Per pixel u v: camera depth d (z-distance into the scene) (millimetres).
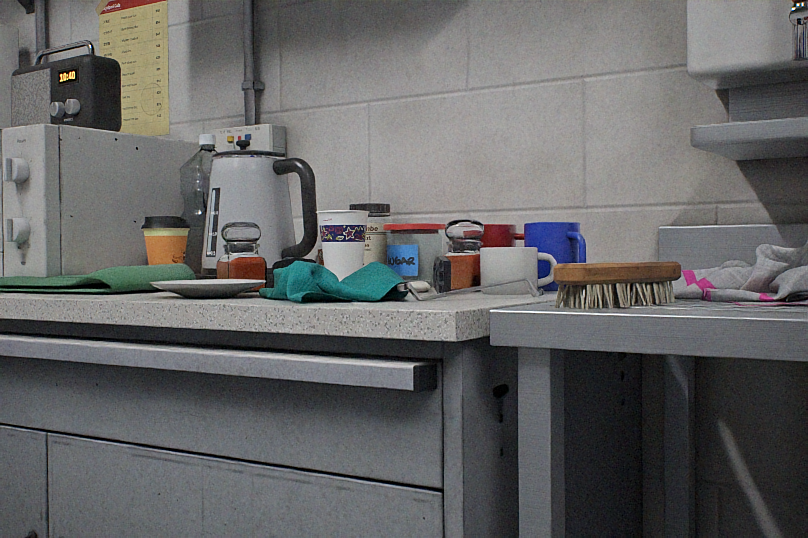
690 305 926
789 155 1240
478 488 951
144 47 1944
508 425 1010
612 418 1281
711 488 1335
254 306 1028
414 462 955
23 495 1303
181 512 1137
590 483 1212
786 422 1279
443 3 1558
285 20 1741
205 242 1498
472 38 1530
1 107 2066
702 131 1117
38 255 1504
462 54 1541
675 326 808
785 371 1279
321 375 974
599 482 1240
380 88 1629
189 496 1129
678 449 1300
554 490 902
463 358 925
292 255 1472
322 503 1020
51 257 1505
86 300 1179
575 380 1169
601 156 1415
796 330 755
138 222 1656
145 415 1168
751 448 1305
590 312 852
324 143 1697
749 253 1288
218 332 1099
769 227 1273
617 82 1399
